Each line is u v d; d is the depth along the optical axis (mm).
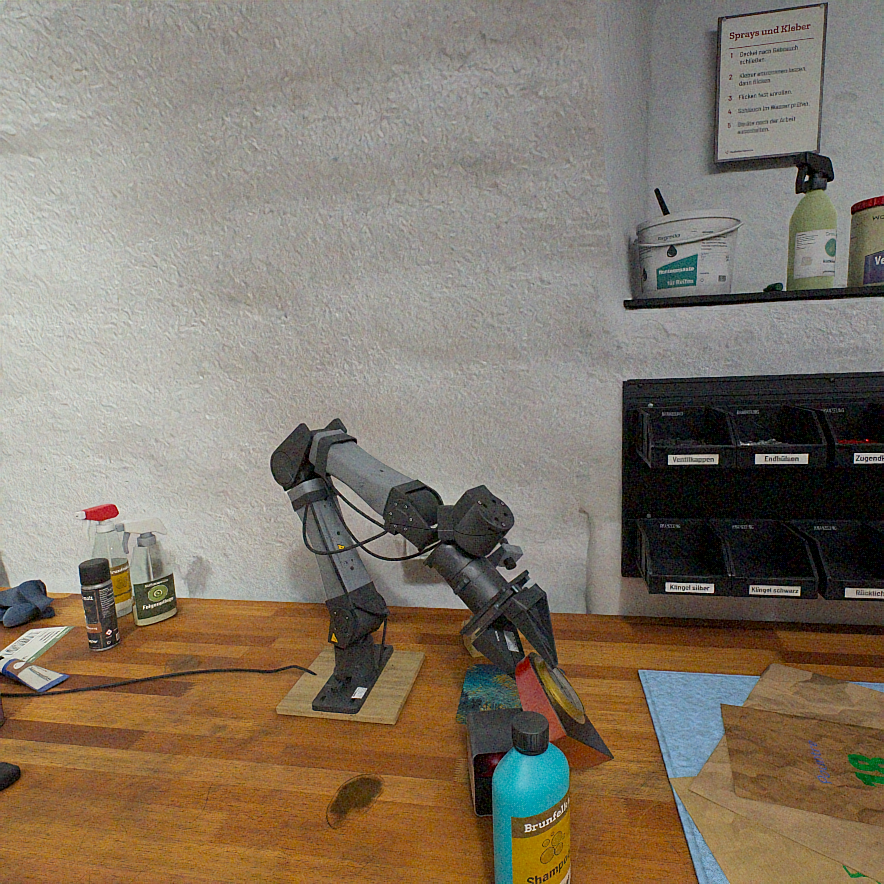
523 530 1219
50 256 1105
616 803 660
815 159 988
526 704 628
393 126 887
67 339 1191
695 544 1060
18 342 1216
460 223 962
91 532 1417
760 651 980
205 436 1258
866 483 1011
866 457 843
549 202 928
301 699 871
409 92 859
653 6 1280
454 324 1049
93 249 1081
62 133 960
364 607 859
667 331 1025
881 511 1014
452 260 1000
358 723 826
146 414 1246
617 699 860
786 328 992
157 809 678
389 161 918
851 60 1264
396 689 887
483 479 1202
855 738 744
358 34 820
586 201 921
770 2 1273
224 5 820
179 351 1166
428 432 1169
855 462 846
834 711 803
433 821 645
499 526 693
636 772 708
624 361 1055
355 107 881
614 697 865
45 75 910
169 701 900
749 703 827
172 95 903
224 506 1341
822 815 624
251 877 583
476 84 843
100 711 881
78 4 847
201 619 1194
